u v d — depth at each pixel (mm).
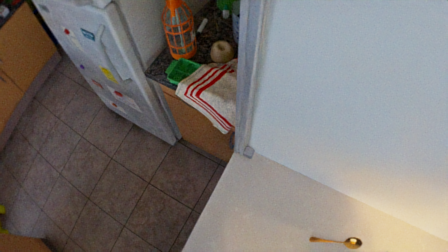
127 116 1612
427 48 257
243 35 371
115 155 1685
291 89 491
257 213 819
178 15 738
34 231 1436
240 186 847
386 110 404
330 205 836
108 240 1484
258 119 666
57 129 1727
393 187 633
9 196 1500
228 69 930
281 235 798
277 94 528
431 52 258
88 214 1531
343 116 484
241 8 322
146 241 1504
